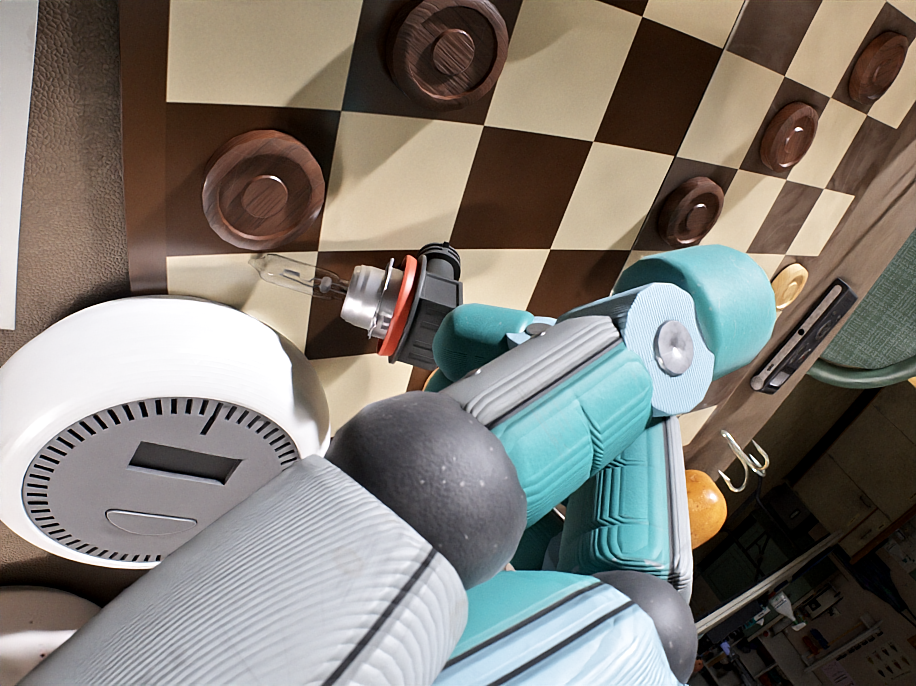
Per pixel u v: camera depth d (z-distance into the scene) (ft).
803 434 12.175
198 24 0.349
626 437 0.211
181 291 0.483
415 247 0.574
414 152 0.501
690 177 0.691
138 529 0.507
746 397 1.349
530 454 0.182
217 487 0.522
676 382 0.223
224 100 0.394
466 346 0.376
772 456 11.960
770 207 0.822
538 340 0.218
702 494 1.301
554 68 0.504
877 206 1.026
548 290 0.712
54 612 0.625
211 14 0.349
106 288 0.452
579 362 0.202
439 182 0.535
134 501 0.482
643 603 0.180
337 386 0.656
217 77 0.380
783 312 1.103
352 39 0.408
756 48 0.591
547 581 0.176
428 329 0.501
